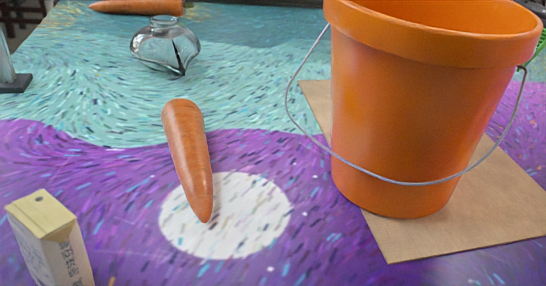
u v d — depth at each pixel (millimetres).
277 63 973
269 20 1210
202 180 549
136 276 455
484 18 608
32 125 645
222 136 699
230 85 851
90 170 583
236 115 760
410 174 532
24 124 644
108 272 452
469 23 626
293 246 525
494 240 582
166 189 576
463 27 633
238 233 530
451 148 516
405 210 573
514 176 721
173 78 840
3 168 555
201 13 1176
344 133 548
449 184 572
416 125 485
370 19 429
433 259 541
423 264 532
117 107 725
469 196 656
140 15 1102
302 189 617
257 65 948
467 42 415
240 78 883
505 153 780
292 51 1045
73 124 665
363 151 534
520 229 609
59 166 578
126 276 452
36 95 717
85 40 931
